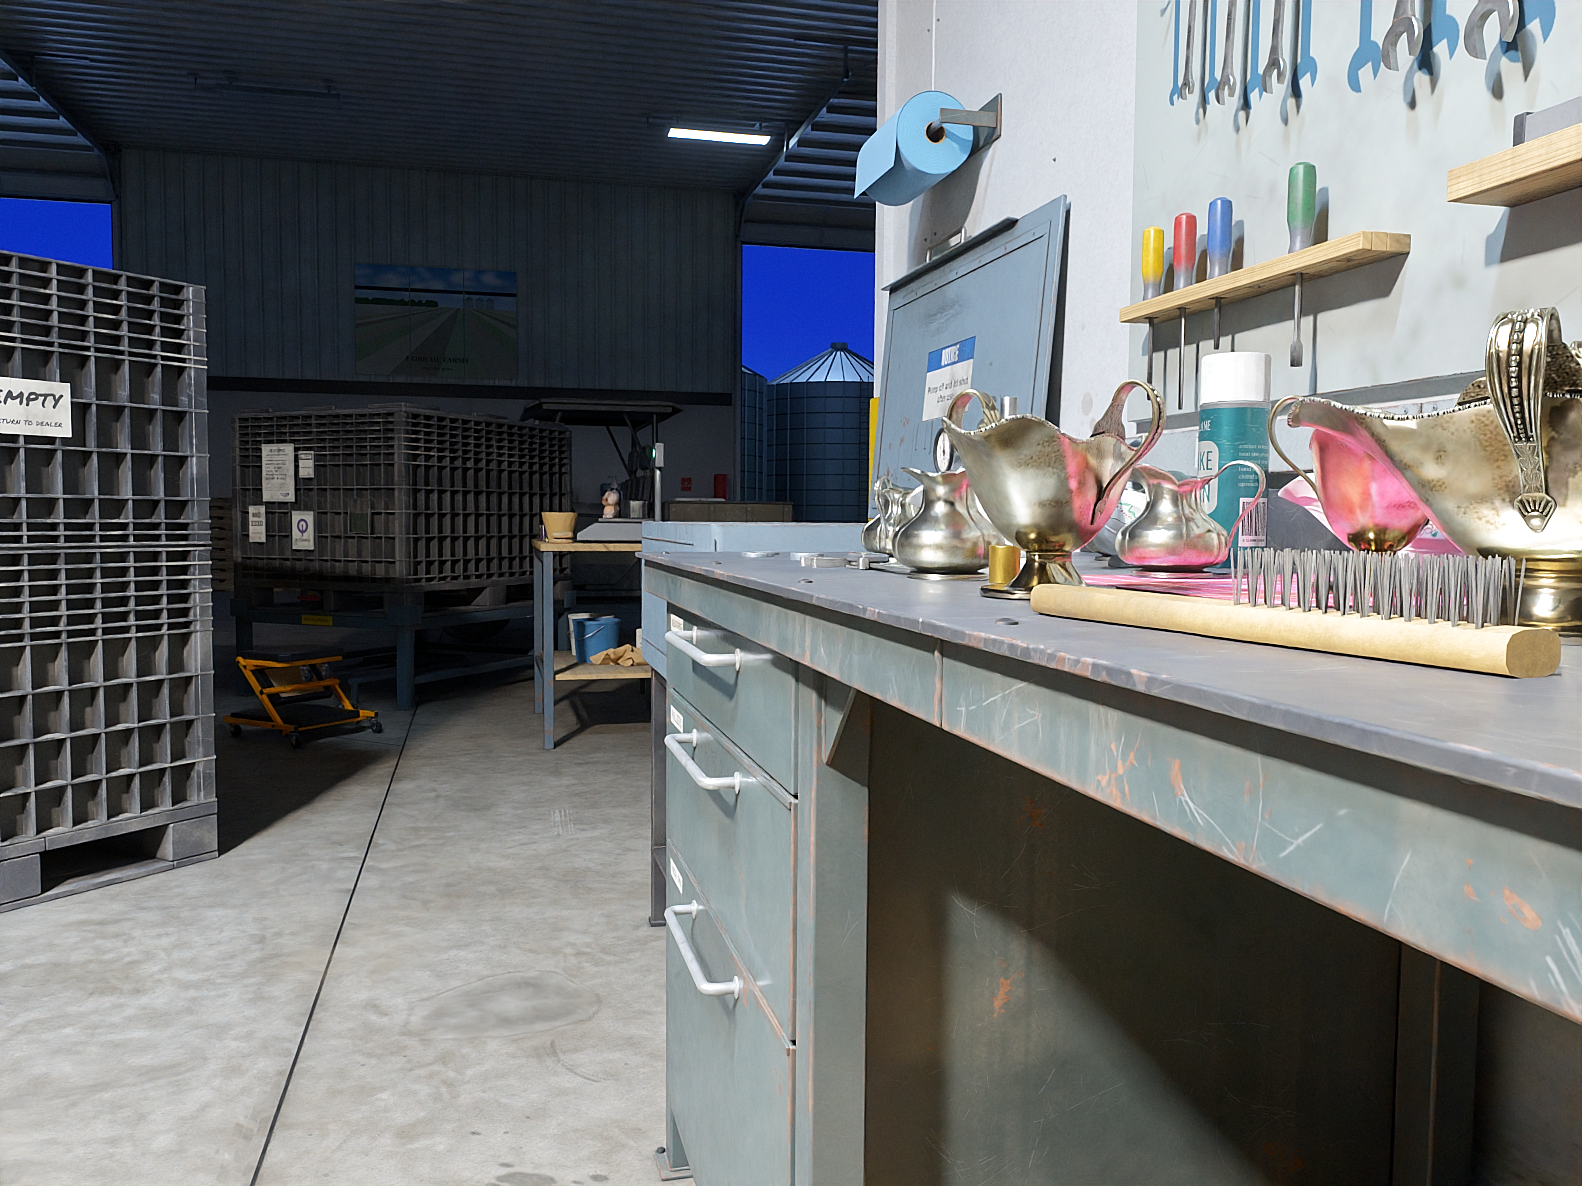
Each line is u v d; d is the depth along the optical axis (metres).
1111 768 0.458
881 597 0.786
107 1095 1.991
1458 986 1.150
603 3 11.106
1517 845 0.278
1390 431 0.559
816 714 0.980
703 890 1.455
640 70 12.757
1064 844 1.096
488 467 6.429
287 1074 2.071
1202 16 1.652
